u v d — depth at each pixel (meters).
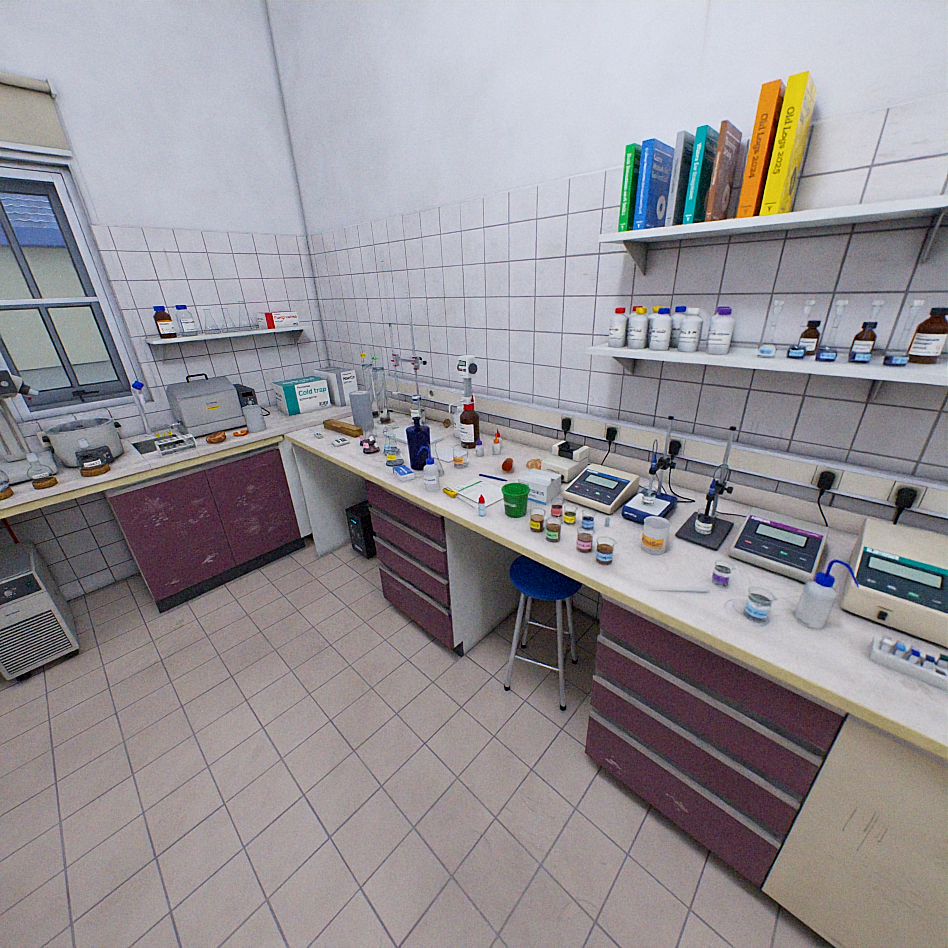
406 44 1.900
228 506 2.461
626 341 1.536
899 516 1.243
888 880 0.904
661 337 1.357
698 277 1.400
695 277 1.406
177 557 2.332
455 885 1.259
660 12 1.255
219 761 1.619
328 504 2.786
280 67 2.572
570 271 1.702
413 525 1.820
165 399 2.610
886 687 0.834
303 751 1.642
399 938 1.161
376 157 2.257
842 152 1.088
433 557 1.791
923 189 1.017
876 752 0.839
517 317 1.952
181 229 2.457
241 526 2.547
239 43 2.436
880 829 0.882
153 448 2.483
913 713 0.783
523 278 1.863
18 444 2.048
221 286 2.672
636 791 1.376
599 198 1.535
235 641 2.175
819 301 1.212
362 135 2.276
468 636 2.029
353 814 1.440
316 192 2.731
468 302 2.129
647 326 1.396
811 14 1.055
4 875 1.320
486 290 2.026
